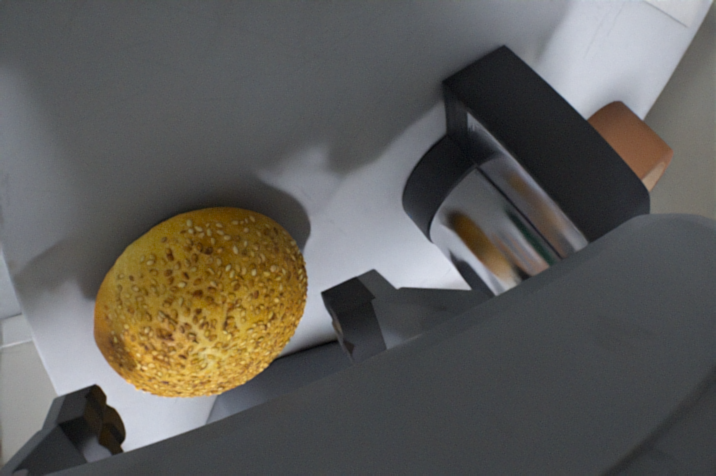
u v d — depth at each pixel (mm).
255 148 120
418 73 132
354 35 108
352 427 52
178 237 109
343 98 124
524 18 136
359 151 146
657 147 217
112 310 108
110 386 168
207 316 110
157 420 220
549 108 128
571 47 166
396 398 54
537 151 125
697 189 293
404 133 152
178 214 122
